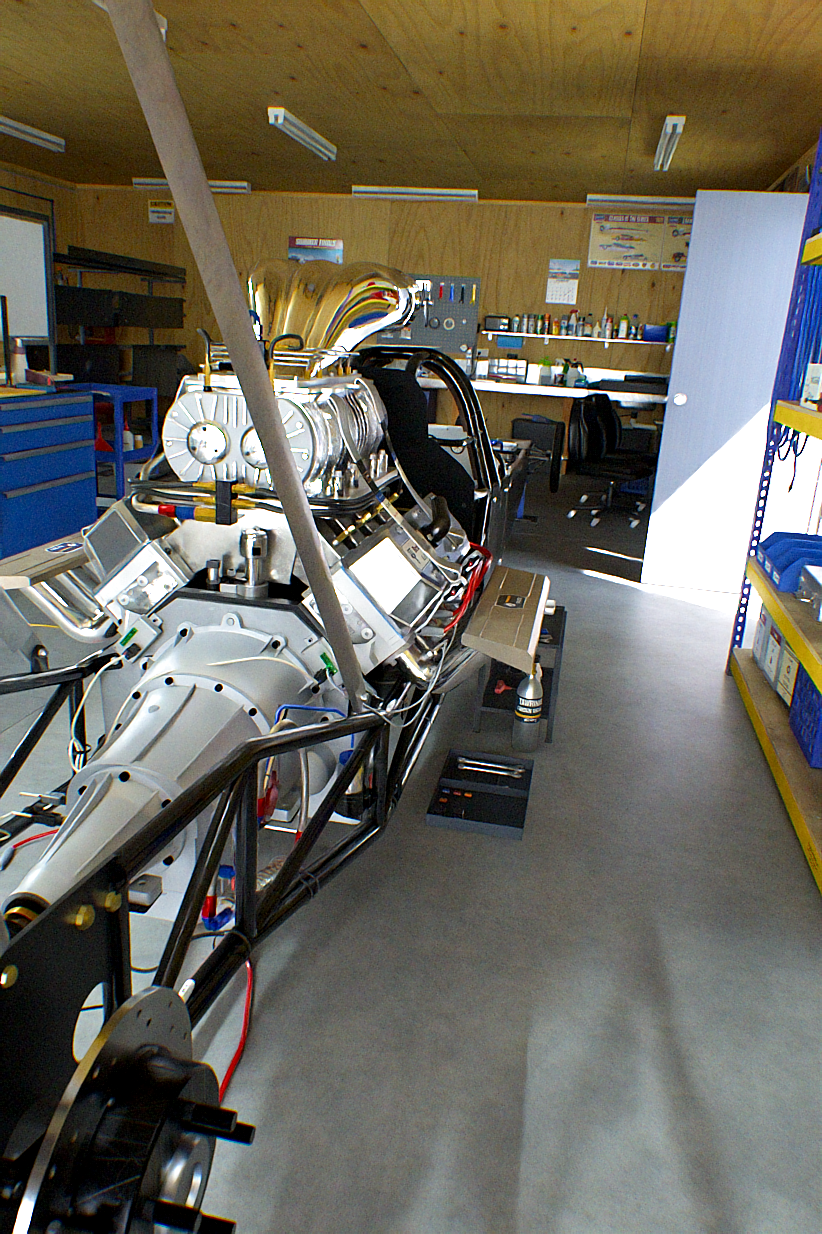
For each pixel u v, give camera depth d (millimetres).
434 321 9506
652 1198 1408
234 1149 1445
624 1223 1365
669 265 8925
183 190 749
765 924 2106
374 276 1900
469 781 2657
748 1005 1840
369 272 1892
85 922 809
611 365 9291
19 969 727
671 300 9010
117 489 5166
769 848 2433
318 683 1652
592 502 7638
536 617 1752
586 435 6509
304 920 2014
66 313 6396
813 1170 1475
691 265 4590
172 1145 727
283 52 4636
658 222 8839
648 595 4861
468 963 1910
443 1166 1439
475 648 1618
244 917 1213
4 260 4797
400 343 9641
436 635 1826
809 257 3142
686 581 5032
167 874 1407
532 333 9246
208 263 805
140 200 9798
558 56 4412
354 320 1883
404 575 1676
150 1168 687
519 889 2179
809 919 2136
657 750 2985
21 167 8932
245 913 1212
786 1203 1414
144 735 1454
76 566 1966
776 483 4795
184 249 9848
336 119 6039
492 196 8862
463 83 4988
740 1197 1419
